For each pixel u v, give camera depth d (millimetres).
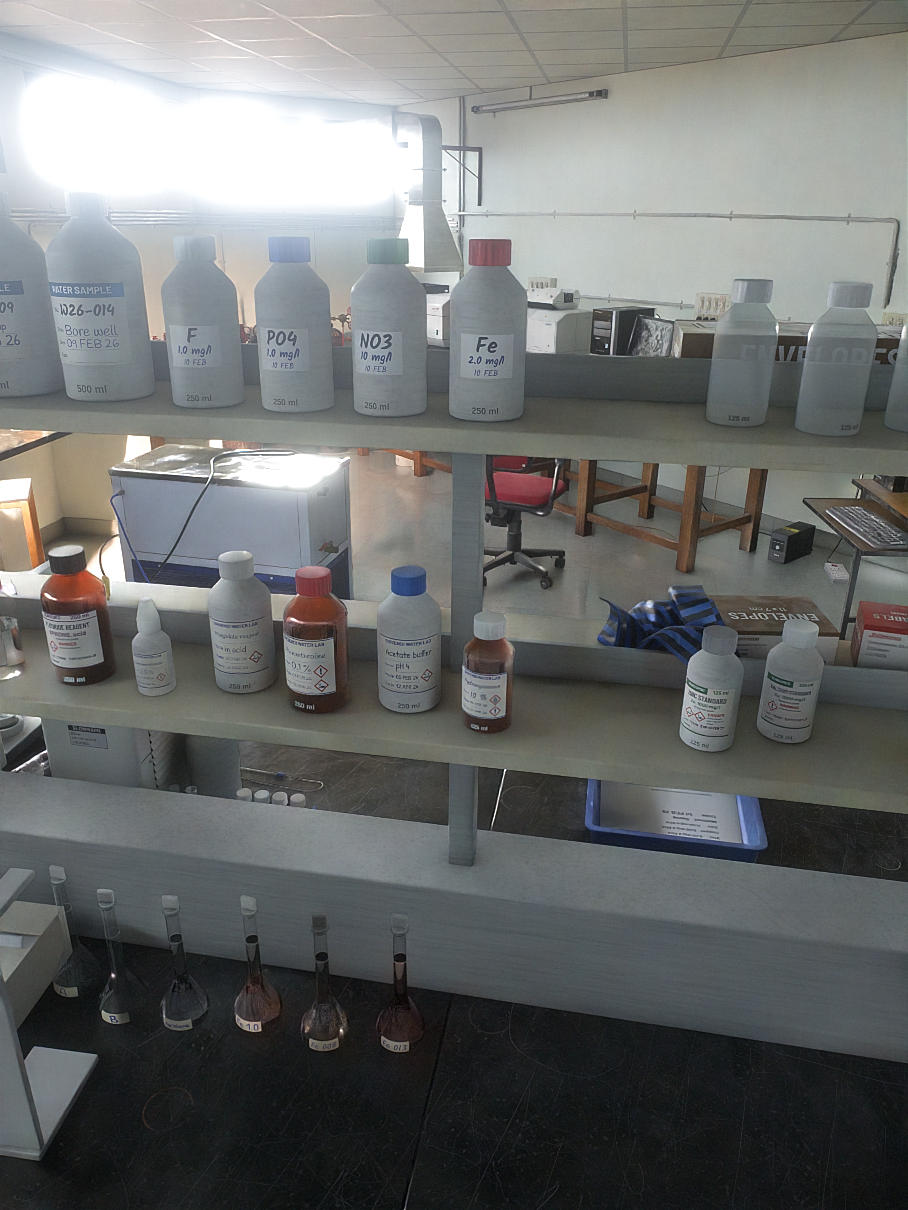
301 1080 993
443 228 6244
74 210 775
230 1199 873
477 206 6765
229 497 3377
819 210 4734
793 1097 978
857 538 3246
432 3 3737
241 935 1132
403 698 892
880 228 4513
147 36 4480
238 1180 890
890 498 3487
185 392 789
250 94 6543
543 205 6244
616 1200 874
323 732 868
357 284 741
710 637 808
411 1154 916
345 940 1103
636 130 5505
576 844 1121
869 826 1416
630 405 825
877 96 4378
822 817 1437
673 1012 1051
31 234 4772
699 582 4669
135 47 4780
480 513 906
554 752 838
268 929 1120
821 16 3919
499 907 1038
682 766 818
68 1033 1048
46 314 833
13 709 928
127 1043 1036
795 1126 947
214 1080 992
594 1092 982
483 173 6632
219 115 6461
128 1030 1052
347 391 879
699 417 777
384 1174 896
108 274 780
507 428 731
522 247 6498
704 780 811
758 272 5091
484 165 6605
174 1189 881
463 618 954
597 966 1045
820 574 4787
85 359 801
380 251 727
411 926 1074
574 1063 1016
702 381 827
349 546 3774
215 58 5099
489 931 1055
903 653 961
